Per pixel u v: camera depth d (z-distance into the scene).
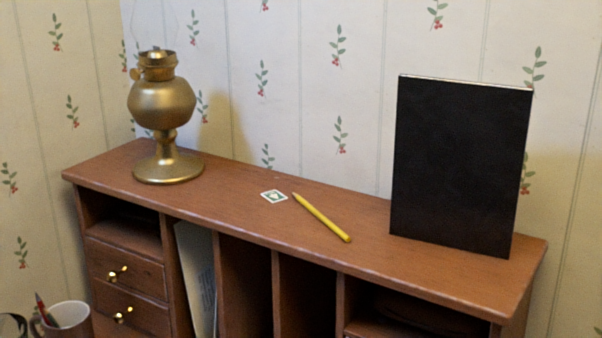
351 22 0.846
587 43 0.697
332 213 0.852
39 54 0.958
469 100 0.689
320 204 0.877
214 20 0.972
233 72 0.988
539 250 0.759
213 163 1.013
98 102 1.076
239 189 0.923
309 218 0.839
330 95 0.904
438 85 0.698
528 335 0.866
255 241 0.807
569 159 0.752
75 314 1.000
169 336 1.006
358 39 0.849
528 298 0.801
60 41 0.986
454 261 0.739
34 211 1.010
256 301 0.986
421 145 0.733
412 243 0.777
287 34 0.908
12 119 0.942
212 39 0.987
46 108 0.989
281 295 0.840
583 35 0.696
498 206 0.720
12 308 1.013
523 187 0.795
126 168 0.998
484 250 0.748
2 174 0.947
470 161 0.714
